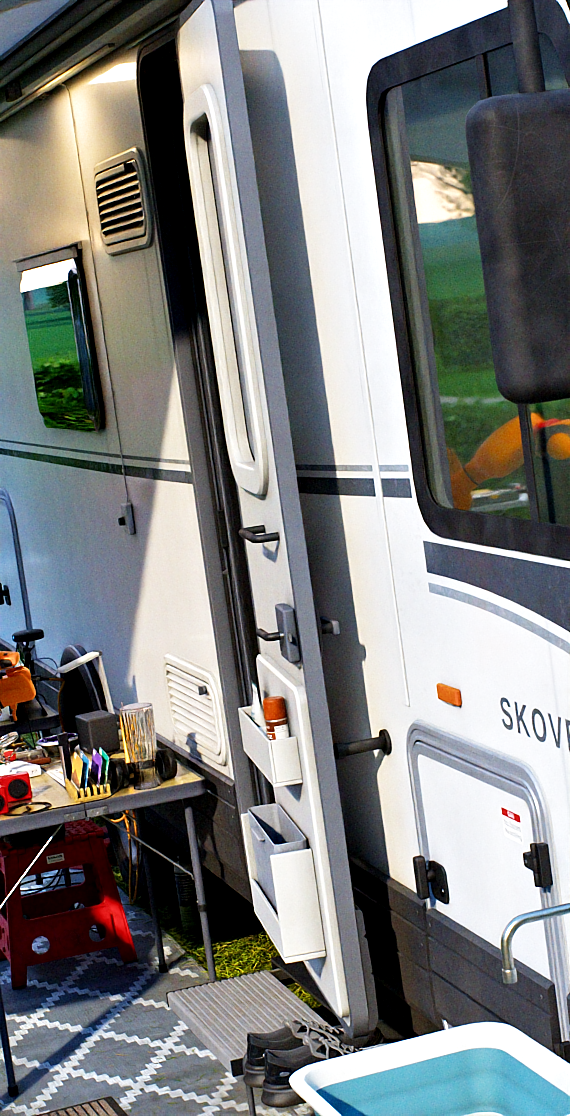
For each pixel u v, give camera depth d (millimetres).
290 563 3911
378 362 3773
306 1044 4358
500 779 3522
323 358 4051
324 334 4023
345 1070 2697
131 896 6863
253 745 4231
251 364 3955
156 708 5872
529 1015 3530
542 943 3473
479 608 3515
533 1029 3521
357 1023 4024
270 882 4199
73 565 6629
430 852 3913
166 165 4959
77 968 6163
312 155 3921
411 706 3907
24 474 7155
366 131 3642
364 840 4305
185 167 4927
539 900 3455
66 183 5851
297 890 4058
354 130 3695
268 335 3862
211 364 4969
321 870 4004
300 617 3924
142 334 5332
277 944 4140
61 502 6643
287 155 4054
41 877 7141
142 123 4967
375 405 3824
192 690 5435
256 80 4155
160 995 5824
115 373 5675
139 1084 5175
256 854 4348
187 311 5000
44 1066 5388
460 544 3548
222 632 5099
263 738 4071
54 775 5526
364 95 3623
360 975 4012
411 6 3367
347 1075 2697
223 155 3908
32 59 5680
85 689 7211
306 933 4069
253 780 5139
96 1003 5830
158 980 5954
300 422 4249
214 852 5435
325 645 4335
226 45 3798
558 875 3385
